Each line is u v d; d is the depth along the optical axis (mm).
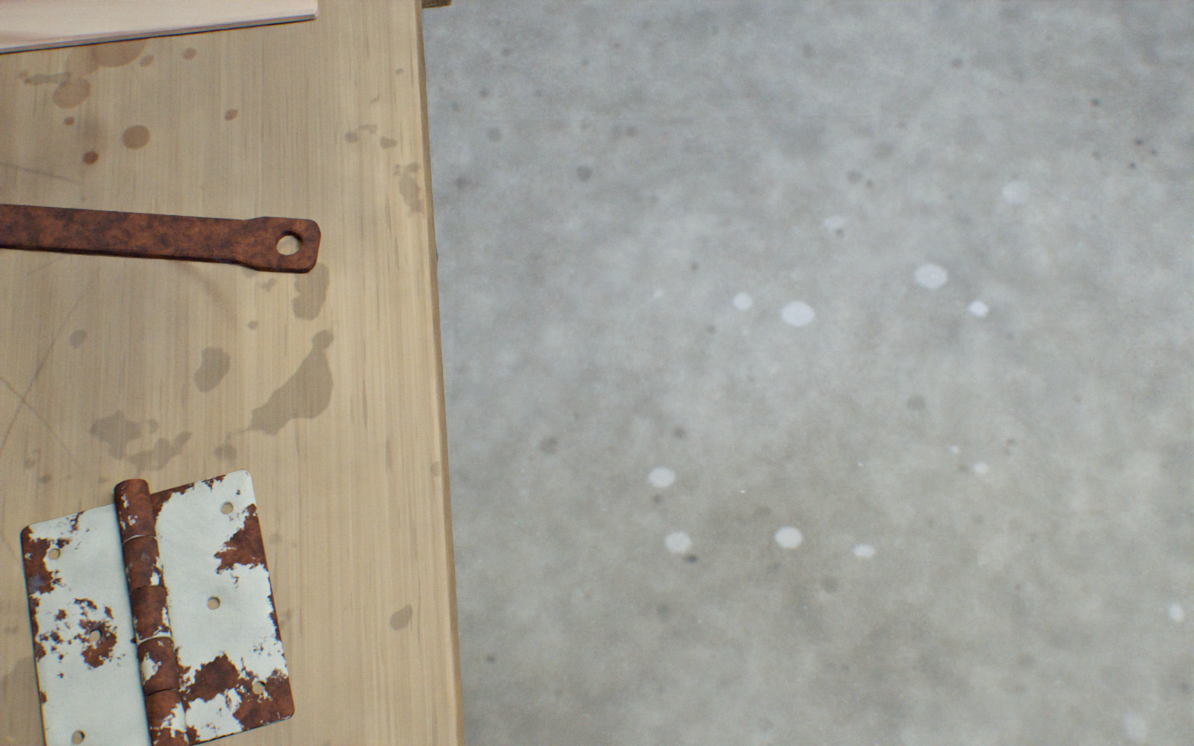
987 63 1199
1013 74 1194
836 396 1076
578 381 1080
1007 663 995
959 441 1062
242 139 579
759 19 1216
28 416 529
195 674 489
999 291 1112
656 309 1105
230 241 554
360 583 504
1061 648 1000
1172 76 1194
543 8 1220
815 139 1168
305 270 552
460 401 1073
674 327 1099
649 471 1051
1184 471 1053
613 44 1205
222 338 543
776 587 1016
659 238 1130
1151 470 1053
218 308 548
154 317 546
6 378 536
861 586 1017
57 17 595
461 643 999
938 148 1165
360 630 498
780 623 1006
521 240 1129
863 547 1028
